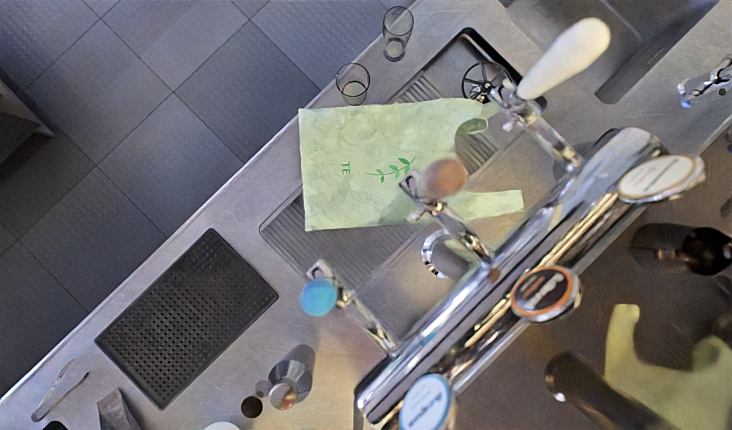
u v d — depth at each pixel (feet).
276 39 5.892
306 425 2.738
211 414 2.741
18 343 5.747
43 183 5.824
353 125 2.769
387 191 2.773
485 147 2.950
